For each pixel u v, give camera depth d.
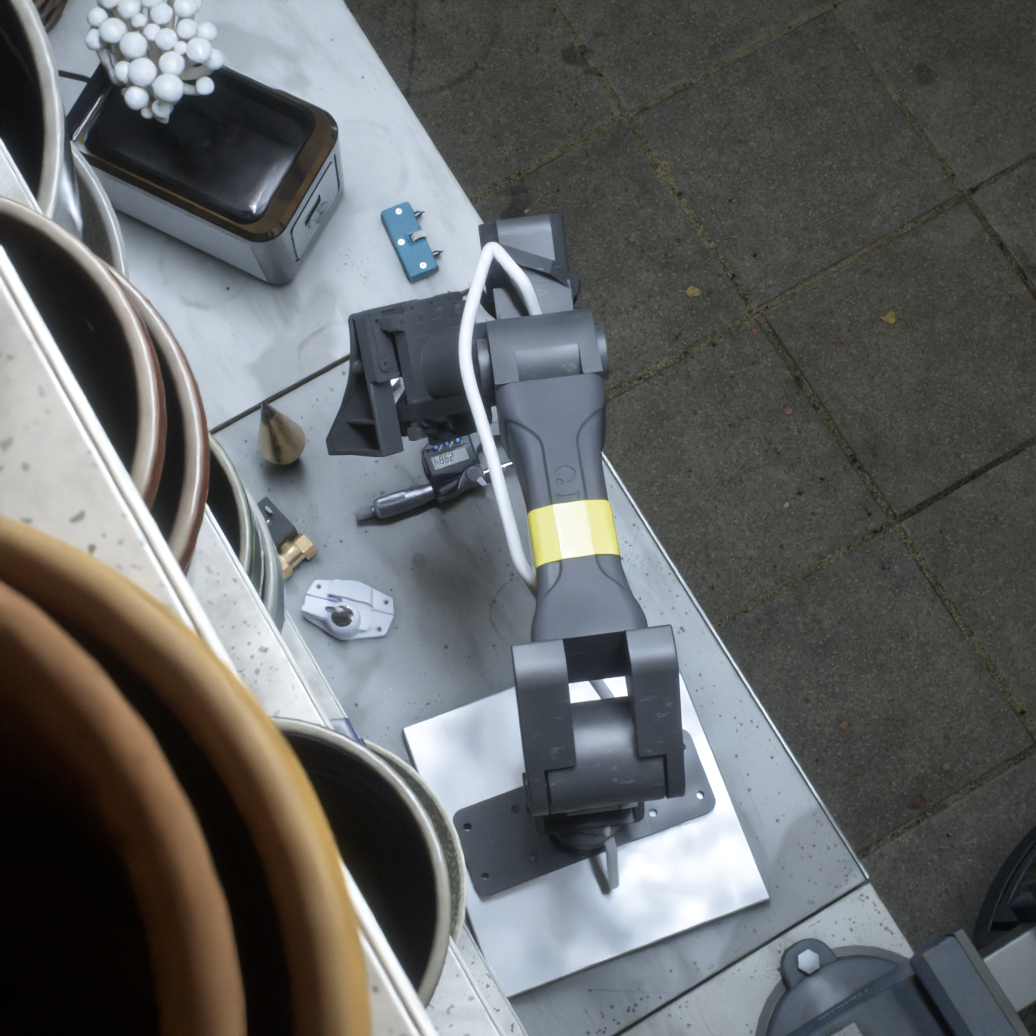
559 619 0.999
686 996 1.400
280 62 1.593
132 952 0.230
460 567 1.483
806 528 2.461
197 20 1.604
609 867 1.357
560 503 1.039
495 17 2.659
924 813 2.364
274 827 0.161
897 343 2.526
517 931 1.393
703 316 2.538
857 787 2.372
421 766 1.426
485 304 1.207
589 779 1.021
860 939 1.409
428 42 2.650
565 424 1.069
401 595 1.477
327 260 1.545
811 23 2.652
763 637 2.423
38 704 0.144
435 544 1.488
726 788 1.420
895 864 2.347
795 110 2.617
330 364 1.524
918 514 2.464
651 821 1.404
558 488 1.045
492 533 1.490
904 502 2.469
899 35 2.646
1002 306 2.538
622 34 2.650
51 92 0.680
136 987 0.229
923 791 2.371
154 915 0.140
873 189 2.585
